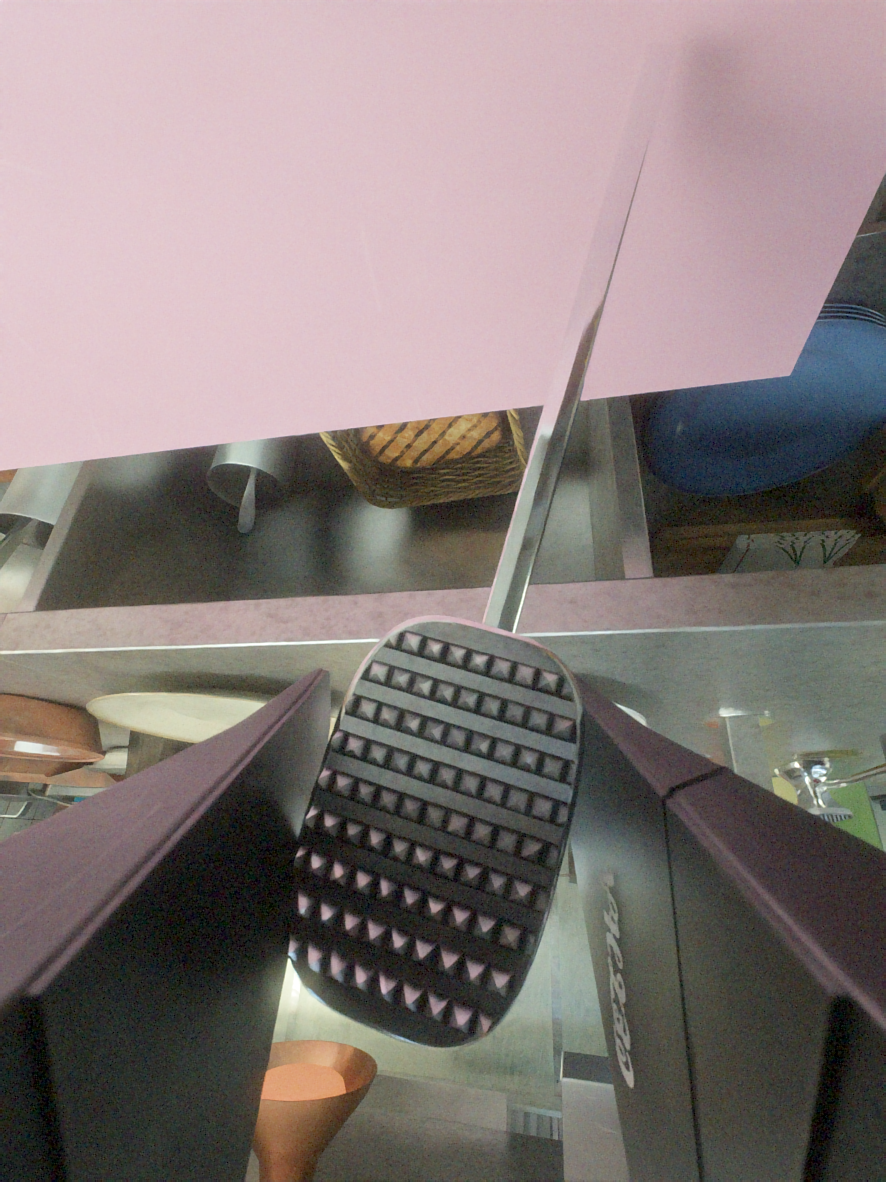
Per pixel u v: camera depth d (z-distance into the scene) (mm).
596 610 333
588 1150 539
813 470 671
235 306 255
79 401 318
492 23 163
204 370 292
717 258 224
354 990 76
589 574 641
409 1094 661
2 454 367
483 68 173
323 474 763
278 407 314
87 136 195
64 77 180
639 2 158
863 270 484
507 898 76
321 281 242
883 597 299
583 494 693
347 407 311
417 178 202
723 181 198
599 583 340
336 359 281
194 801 54
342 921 77
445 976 75
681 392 571
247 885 64
